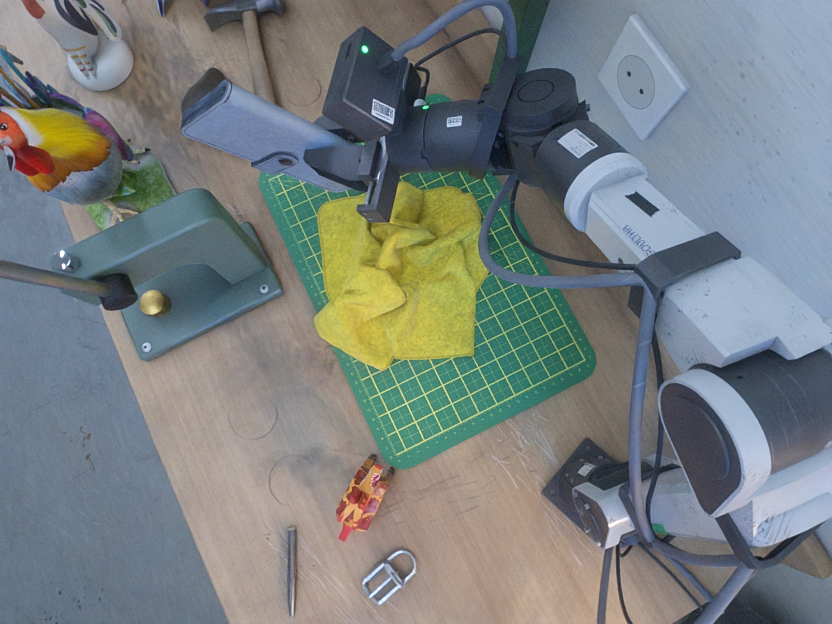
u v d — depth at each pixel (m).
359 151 0.462
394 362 0.655
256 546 0.612
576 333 0.661
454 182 0.706
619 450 0.633
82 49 0.680
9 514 1.468
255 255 0.616
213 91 0.424
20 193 1.682
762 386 0.236
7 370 1.558
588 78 0.546
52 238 1.647
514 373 0.651
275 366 0.657
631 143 0.532
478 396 0.645
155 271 0.527
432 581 0.603
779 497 0.263
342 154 0.470
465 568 0.606
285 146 0.487
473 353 0.645
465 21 0.687
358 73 0.370
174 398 0.649
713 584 0.600
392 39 0.758
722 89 0.398
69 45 0.668
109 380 1.550
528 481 0.626
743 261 0.272
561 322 0.664
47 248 1.640
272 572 0.606
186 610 1.414
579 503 0.508
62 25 0.639
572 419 0.641
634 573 0.603
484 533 0.614
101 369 1.557
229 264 0.598
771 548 0.594
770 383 0.236
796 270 0.413
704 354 0.255
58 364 1.561
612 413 0.643
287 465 0.631
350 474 0.629
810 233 0.385
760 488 0.259
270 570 0.606
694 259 0.269
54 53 0.758
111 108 0.737
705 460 0.253
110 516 1.467
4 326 1.587
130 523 1.463
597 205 0.323
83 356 1.566
